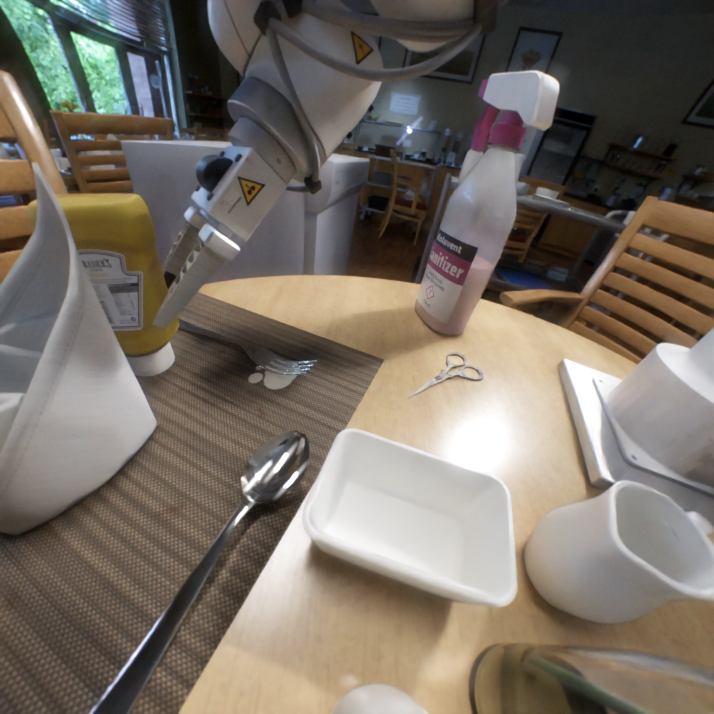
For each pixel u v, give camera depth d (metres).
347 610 0.132
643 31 2.923
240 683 0.104
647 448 0.213
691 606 0.144
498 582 0.116
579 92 3.452
